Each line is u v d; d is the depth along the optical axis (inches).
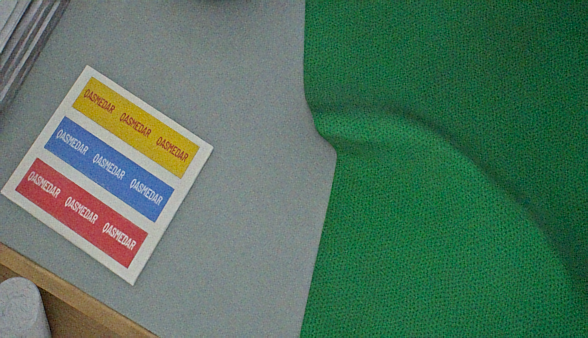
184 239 26.64
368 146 26.85
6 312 36.49
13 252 26.55
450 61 29.03
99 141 27.73
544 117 28.26
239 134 28.01
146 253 26.35
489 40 29.34
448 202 26.56
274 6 29.86
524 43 29.27
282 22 29.62
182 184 27.21
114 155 27.55
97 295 25.96
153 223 26.72
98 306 25.99
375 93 28.40
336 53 29.11
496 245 25.96
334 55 29.08
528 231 25.58
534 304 25.45
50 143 27.69
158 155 27.56
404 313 25.77
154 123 27.99
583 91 28.63
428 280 26.16
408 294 25.99
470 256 26.33
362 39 29.32
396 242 26.61
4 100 28.04
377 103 27.91
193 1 29.90
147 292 26.00
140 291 26.01
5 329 36.22
